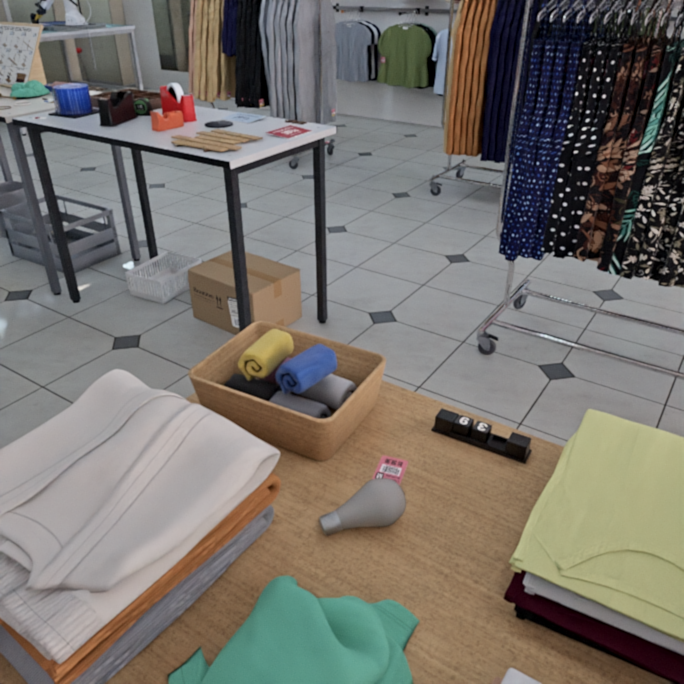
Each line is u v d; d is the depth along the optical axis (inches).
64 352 102.54
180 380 95.45
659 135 76.05
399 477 35.09
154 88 323.20
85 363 99.72
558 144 82.37
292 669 21.97
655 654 24.22
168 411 30.11
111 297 119.65
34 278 126.97
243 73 186.91
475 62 149.44
